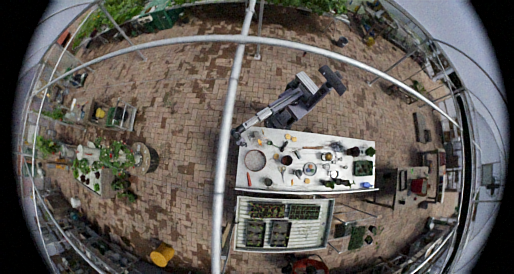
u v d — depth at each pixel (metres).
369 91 2.951
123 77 2.575
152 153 2.120
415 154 2.788
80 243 0.920
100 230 1.780
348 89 2.886
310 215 1.629
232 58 2.802
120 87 2.519
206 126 2.509
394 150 2.726
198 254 2.054
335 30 3.286
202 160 2.398
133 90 2.529
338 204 2.413
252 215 1.589
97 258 0.983
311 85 1.415
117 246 1.754
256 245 1.541
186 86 2.622
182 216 2.180
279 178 1.606
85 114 1.462
